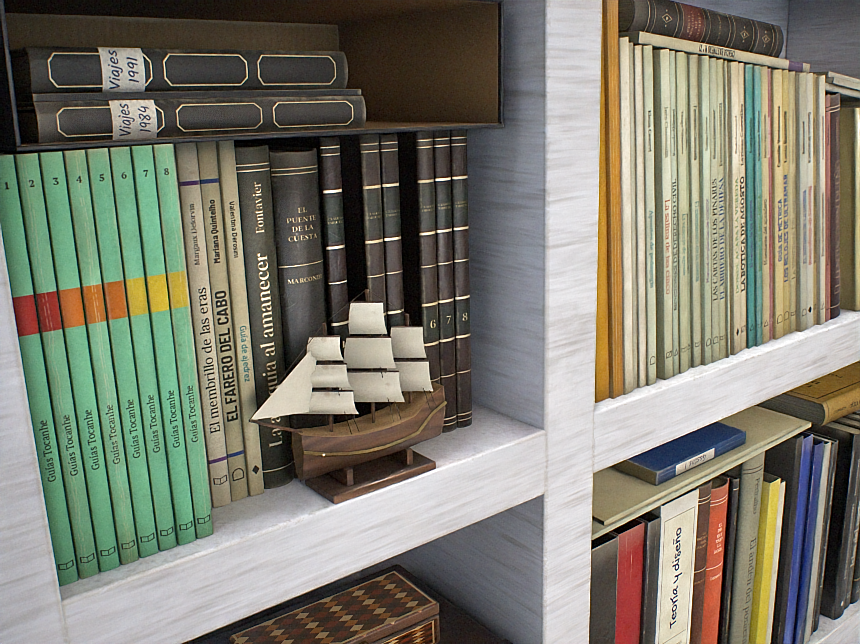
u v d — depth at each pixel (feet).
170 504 1.854
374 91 2.660
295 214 2.034
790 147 3.079
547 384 2.428
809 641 3.908
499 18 2.193
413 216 2.293
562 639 2.696
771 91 2.943
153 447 1.805
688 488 3.068
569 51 2.239
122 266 1.706
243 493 2.097
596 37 2.290
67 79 1.623
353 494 2.081
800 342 3.265
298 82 1.935
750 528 3.397
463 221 2.350
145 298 1.735
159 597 1.811
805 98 3.045
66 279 1.630
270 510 2.035
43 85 1.601
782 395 4.037
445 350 2.403
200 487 1.889
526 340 2.453
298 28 2.667
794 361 3.263
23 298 1.588
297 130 1.944
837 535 3.963
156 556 1.843
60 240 1.610
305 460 2.034
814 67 4.558
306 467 2.043
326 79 1.977
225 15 2.369
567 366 2.465
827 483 3.744
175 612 1.841
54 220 1.597
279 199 2.013
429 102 2.464
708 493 3.144
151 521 1.834
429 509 2.242
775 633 3.741
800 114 3.049
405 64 2.519
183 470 1.855
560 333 2.421
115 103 1.681
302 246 2.061
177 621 1.848
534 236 2.350
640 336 2.729
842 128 3.373
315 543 2.036
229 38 2.534
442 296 2.361
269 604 1.988
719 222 2.873
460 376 2.456
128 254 1.696
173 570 1.819
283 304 2.079
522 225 2.380
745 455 3.272
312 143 2.077
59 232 1.606
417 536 2.234
